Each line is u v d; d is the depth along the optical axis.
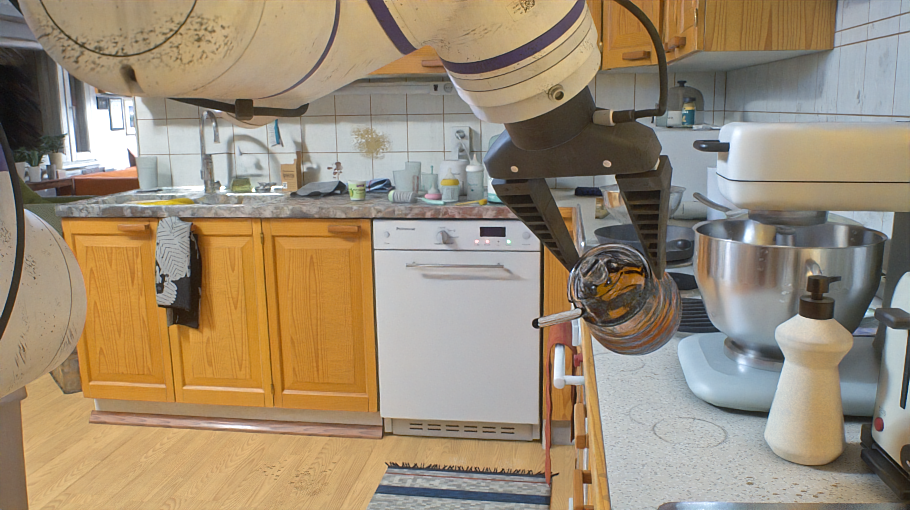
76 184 6.580
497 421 2.701
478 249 2.582
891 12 1.411
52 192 6.654
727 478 0.669
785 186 0.792
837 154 0.775
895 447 0.635
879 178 0.773
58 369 3.370
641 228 0.559
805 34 1.722
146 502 2.375
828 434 0.675
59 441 2.825
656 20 2.349
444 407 2.719
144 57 0.277
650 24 0.452
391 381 2.728
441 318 2.654
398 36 0.431
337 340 2.729
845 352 0.666
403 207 2.574
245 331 2.774
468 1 0.418
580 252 1.470
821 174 0.782
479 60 0.446
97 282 2.823
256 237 2.695
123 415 2.985
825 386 0.674
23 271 0.549
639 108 2.956
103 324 2.855
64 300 0.588
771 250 0.774
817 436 0.675
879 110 1.468
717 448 0.729
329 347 2.739
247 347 2.786
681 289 1.375
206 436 2.864
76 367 3.313
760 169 0.794
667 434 0.763
